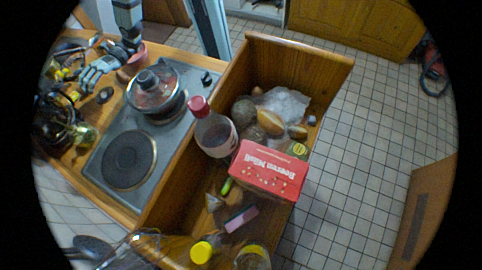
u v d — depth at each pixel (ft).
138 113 1.956
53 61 1.856
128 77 2.097
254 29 6.195
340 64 1.453
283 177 0.996
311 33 5.811
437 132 4.337
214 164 1.925
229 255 1.608
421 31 3.914
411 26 4.000
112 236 1.201
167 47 2.301
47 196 1.089
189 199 1.764
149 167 1.689
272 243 1.614
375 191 4.027
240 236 1.659
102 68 1.544
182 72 2.100
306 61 1.591
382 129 4.529
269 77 2.009
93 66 1.512
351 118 4.719
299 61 1.626
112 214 1.473
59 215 1.005
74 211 1.192
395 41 4.642
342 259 3.606
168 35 6.510
